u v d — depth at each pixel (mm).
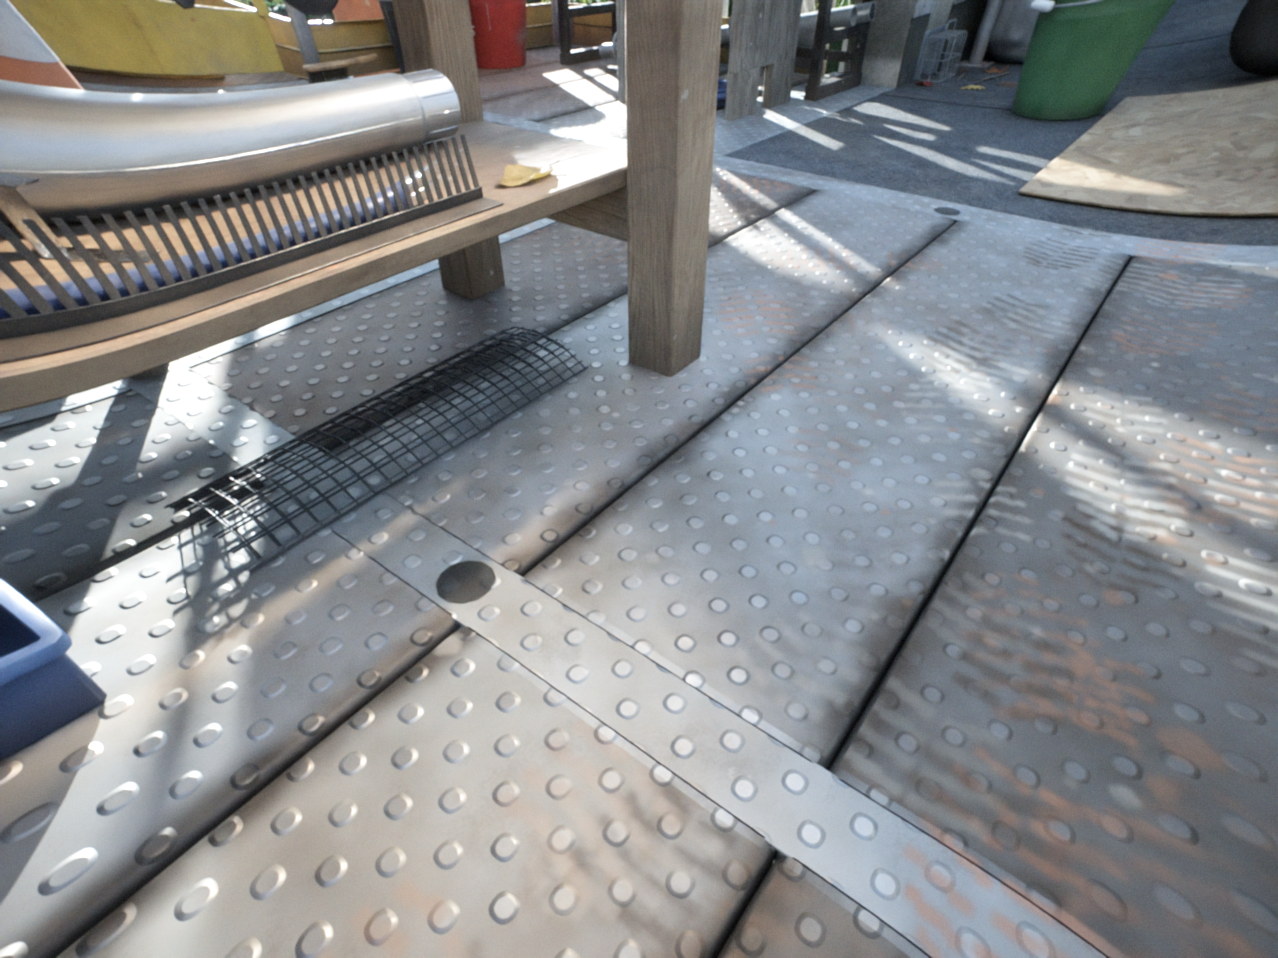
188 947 405
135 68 2060
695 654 555
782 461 751
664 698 524
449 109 796
